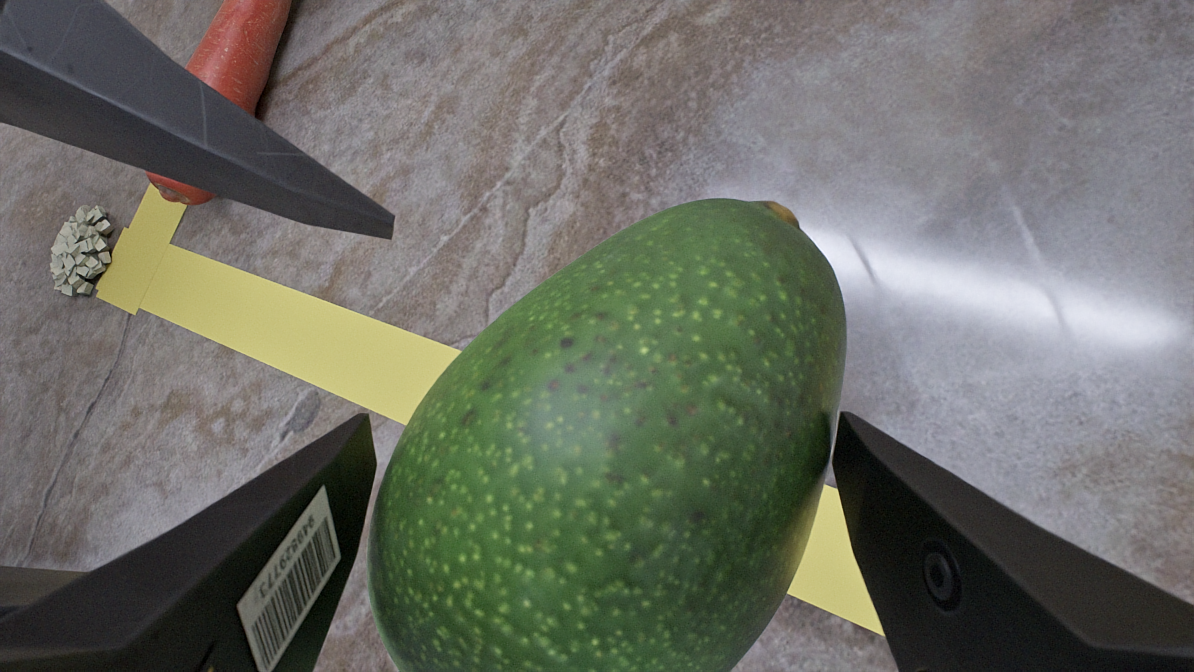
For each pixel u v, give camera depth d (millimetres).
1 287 482
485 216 351
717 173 311
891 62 295
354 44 413
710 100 321
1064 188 260
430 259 357
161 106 113
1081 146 261
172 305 417
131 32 112
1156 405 235
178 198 402
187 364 401
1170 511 227
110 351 427
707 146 316
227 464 373
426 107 382
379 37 407
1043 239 259
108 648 71
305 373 368
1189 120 251
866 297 276
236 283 402
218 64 400
